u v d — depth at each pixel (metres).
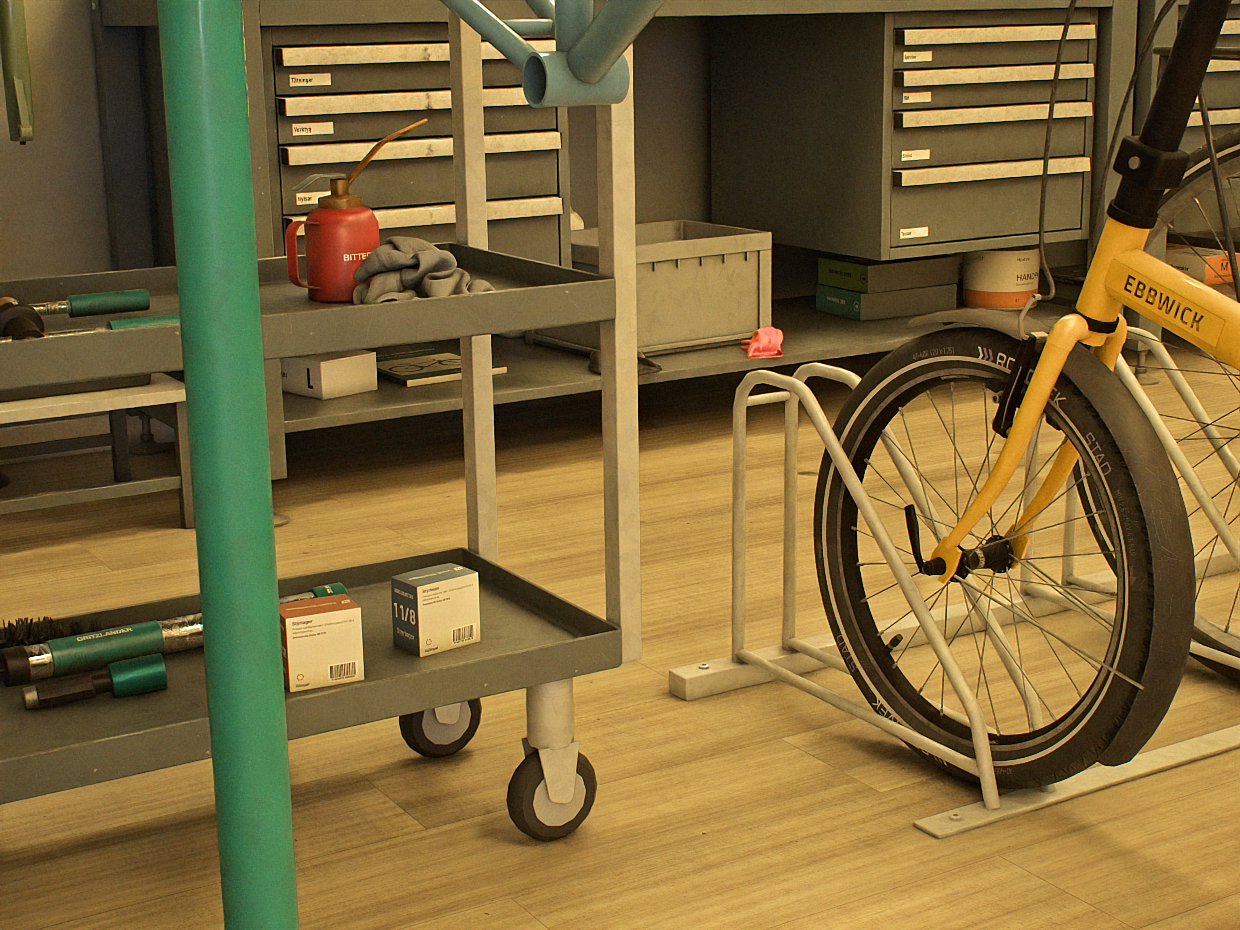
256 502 1.294
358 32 3.090
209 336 1.258
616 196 1.795
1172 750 2.133
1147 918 1.760
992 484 1.926
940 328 3.947
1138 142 1.780
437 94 3.158
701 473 3.436
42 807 2.047
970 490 3.287
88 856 1.926
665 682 2.389
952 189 3.806
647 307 3.657
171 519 3.188
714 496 3.276
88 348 1.552
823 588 2.202
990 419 3.831
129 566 2.924
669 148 4.232
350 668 1.828
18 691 1.822
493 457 2.138
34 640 1.914
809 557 2.910
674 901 1.809
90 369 1.556
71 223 3.579
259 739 1.329
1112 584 2.675
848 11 3.548
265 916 1.359
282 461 3.131
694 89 4.235
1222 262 4.476
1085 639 2.521
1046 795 2.019
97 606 2.731
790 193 3.970
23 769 1.593
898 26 3.655
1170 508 1.817
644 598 2.725
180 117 1.227
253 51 2.971
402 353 3.702
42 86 3.502
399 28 3.126
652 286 3.654
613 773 2.111
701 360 3.643
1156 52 2.303
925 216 3.783
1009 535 2.030
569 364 3.626
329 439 3.754
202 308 1.254
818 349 3.736
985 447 3.596
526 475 3.443
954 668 2.011
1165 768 2.093
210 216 1.239
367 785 2.090
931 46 3.708
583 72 1.355
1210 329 1.725
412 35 3.140
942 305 4.140
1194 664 2.421
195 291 1.253
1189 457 3.492
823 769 2.112
